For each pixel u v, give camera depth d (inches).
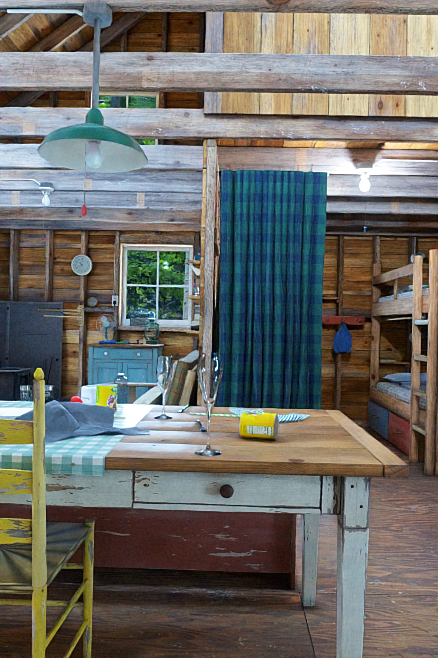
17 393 196.78
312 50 114.17
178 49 240.54
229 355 116.76
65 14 209.54
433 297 156.11
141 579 88.61
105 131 63.17
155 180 163.99
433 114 113.56
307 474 51.13
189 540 86.43
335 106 114.06
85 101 235.65
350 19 113.97
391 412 198.87
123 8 68.51
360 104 113.93
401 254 238.49
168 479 53.82
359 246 238.65
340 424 72.00
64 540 60.86
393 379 217.27
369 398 232.29
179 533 86.47
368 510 52.56
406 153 138.34
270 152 139.18
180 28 240.52
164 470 51.45
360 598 52.72
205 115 115.55
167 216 212.06
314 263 116.64
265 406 115.17
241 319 115.71
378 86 90.81
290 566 86.08
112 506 54.00
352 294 238.78
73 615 77.00
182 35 240.50
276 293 115.89
